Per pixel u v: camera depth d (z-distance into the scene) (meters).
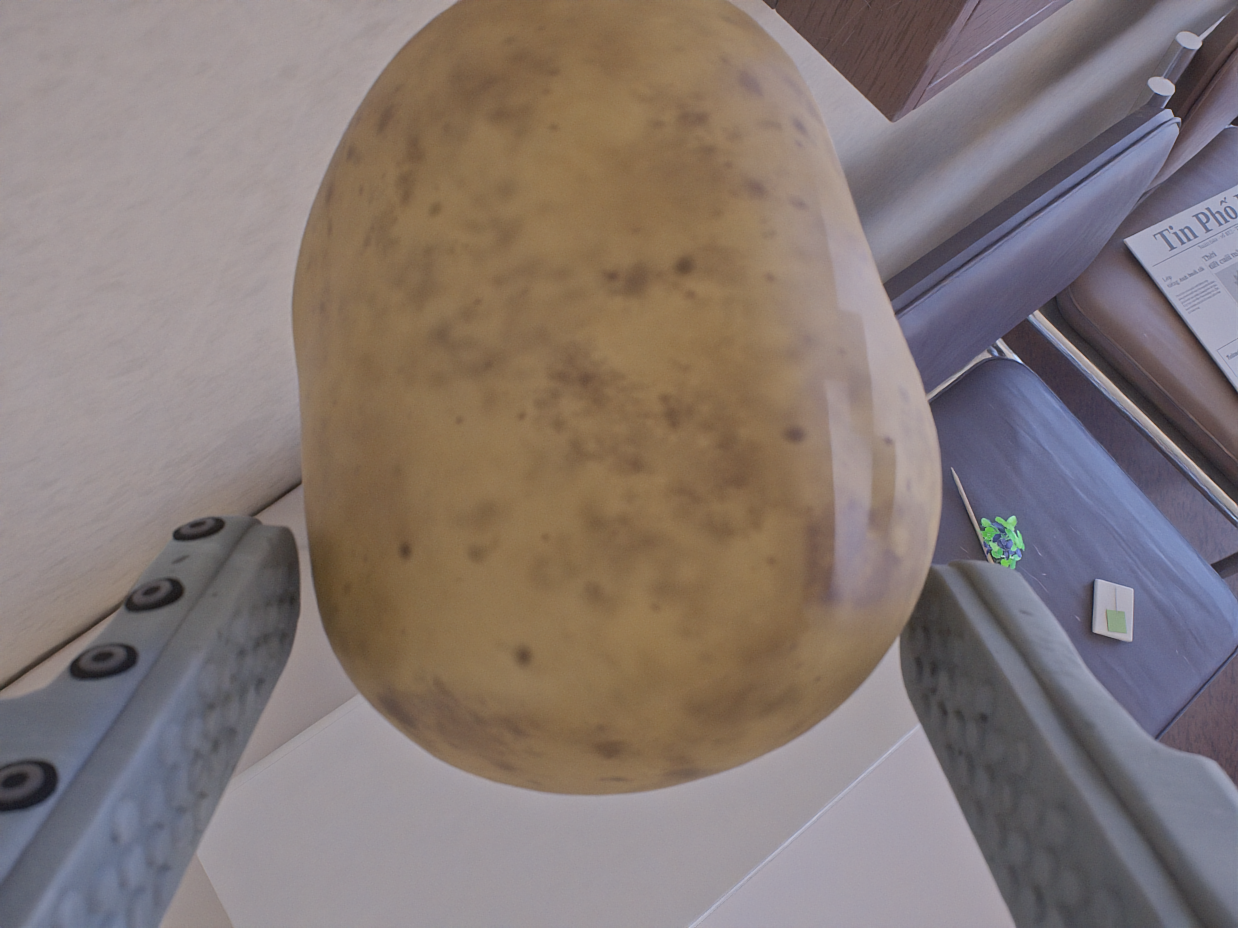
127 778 0.069
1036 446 1.044
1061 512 1.018
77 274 0.278
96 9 0.218
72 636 0.456
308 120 0.296
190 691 0.081
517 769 0.096
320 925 0.323
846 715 0.357
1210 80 0.872
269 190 0.309
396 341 0.097
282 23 0.259
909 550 0.092
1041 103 1.123
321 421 0.105
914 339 0.684
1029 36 0.837
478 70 0.098
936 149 0.929
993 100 0.935
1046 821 0.081
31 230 0.254
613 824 0.338
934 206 1.161
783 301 0.091
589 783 0.097
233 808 0.350
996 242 0.696
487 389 0.091
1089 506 1.029
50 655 0.455
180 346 0.340
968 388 1.065
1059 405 1.081
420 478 0.092
